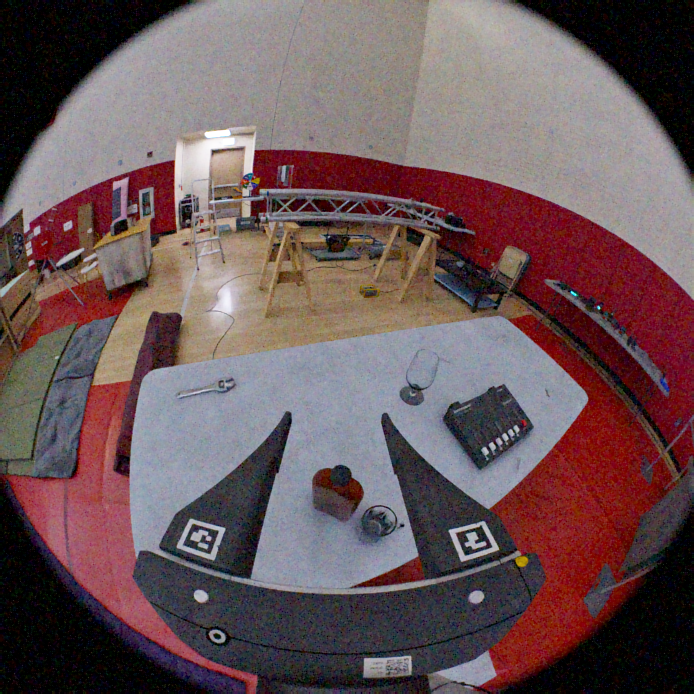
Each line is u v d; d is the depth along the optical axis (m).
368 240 4.536
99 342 1.607
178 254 3.564
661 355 1.430
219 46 1.880
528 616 0.444
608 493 0.993
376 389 0.791
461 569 0.063
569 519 0.930
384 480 0.550
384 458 0.600
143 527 0.308
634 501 0.802
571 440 1.497
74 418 0.949
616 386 2.212
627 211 1.558
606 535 0.690
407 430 0.678
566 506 1.020
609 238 2.022
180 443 0.521
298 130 4.491
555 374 0.983
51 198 1.774
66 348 1.378
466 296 3.208
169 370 0.705
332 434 0.640
